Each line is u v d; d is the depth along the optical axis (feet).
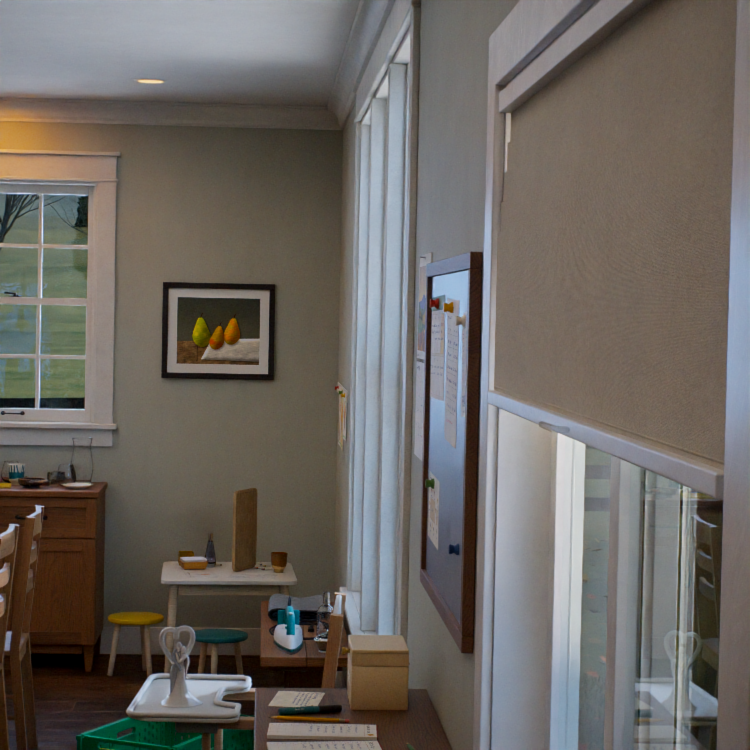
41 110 29.297
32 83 27.202
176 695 14.643
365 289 24.012
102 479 29.666
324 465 29.882
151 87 27.390
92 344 29.707
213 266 29.652
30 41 22.864
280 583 27.103
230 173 29.614
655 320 5.593
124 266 29.563
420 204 14.551
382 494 18.107
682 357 5.224
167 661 27.070
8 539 20.459
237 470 29.796
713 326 4.870
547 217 7.774
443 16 12.922
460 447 10.937
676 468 5.129
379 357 21.056
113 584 29.739
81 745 21.109
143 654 28.358
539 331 7.939
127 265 29.565
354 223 24.081
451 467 11.432
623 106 6.300
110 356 29.543
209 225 29.624
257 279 29.703
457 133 11.823
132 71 25.573
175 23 21.172
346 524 25.989
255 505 28.436
